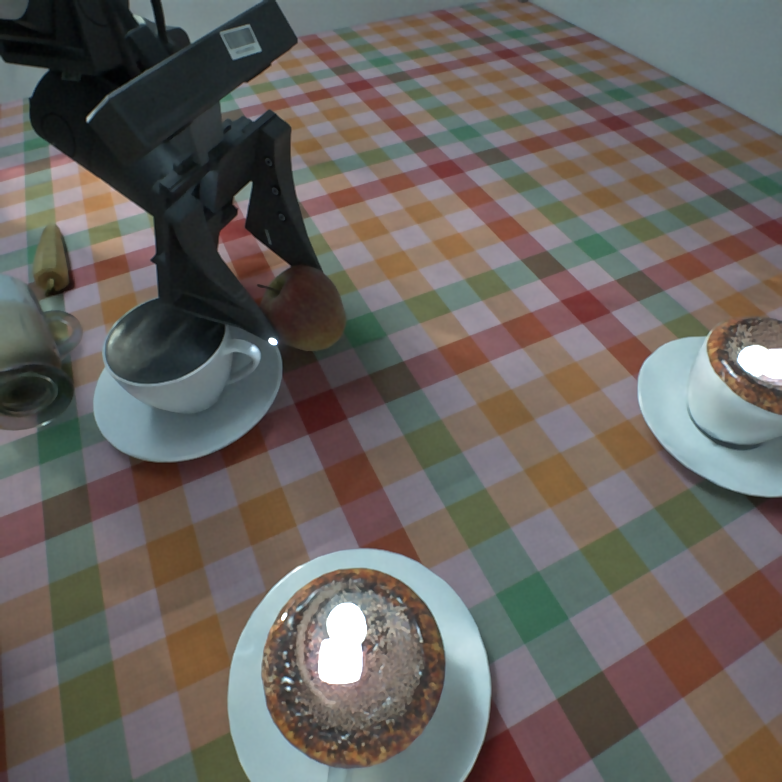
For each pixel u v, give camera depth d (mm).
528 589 332
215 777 274
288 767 267
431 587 318
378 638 251
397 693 229
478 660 292
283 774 264
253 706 283
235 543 354
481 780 271
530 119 702
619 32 840
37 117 306
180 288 337
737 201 582
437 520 361
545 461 387
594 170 623
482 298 492
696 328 465
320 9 885
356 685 238
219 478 384
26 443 405
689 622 317
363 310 486
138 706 295
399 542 352
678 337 458
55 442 405
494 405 418
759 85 674
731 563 338
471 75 791
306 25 895
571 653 308
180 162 283
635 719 286
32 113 305
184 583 338
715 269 512
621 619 319
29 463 394
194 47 237
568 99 738
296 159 650
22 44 302
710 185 602
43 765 277
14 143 701
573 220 563
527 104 729
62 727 288
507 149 655
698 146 656
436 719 282
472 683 287
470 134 679
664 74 789
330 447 398
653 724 284
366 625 255
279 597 316
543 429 404
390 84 776
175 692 299
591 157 641
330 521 362
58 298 506
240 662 293
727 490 369
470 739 269
